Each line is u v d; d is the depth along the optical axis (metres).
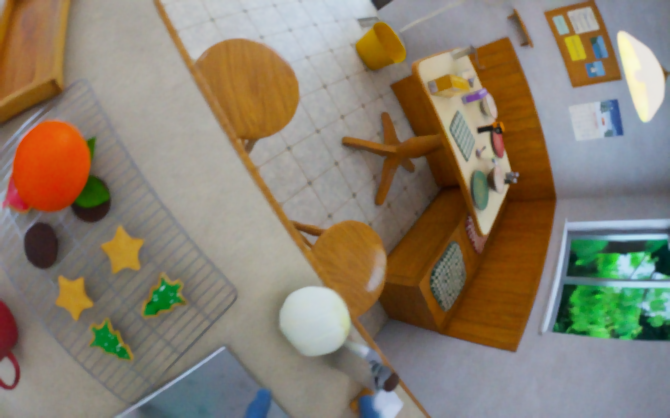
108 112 0.266
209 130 0.359
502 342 1.196
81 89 0.234
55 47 0.164
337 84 1.653
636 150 1.063
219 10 1.168
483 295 1.560
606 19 0.743
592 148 1.378
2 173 0.158
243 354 0.377
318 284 0.463
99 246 0.264
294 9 1.462
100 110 0.246
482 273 1.726
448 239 1.559
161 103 0.314
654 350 0.490
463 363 1.251
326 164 1.587
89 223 0.256
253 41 0.679
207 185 0.358
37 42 0.156
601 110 1.167
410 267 1.560
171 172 0.327
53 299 0.212
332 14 1.649
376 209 1.814
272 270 0.414
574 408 0.645
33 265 0.183
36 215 0.202
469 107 1.212
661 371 0.382
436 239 1.656
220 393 0.335
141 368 0.280
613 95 1.031
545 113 1.546
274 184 1.391
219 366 0.340
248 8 1.273
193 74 0.339
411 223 2.031
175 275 0.327
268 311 0.407
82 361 0.225
